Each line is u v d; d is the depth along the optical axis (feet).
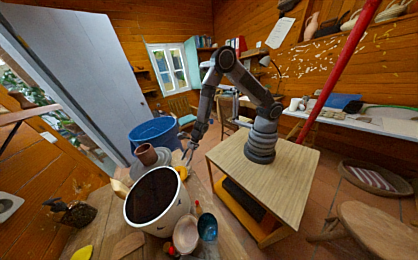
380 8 2.567
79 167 1.639
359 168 3.267
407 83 2.456
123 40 4.875
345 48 1.638
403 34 2.281
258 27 4.776
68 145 1.973
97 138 4.321
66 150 1.889
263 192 1.476
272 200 1.367
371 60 2.749
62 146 1.847
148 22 5.097
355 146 3.636
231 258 0.814
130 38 4.982
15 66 2.935
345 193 2.906
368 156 3.452
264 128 1.614
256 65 5.607
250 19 4.922
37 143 1.225
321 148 4.502
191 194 1.346
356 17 2.735
